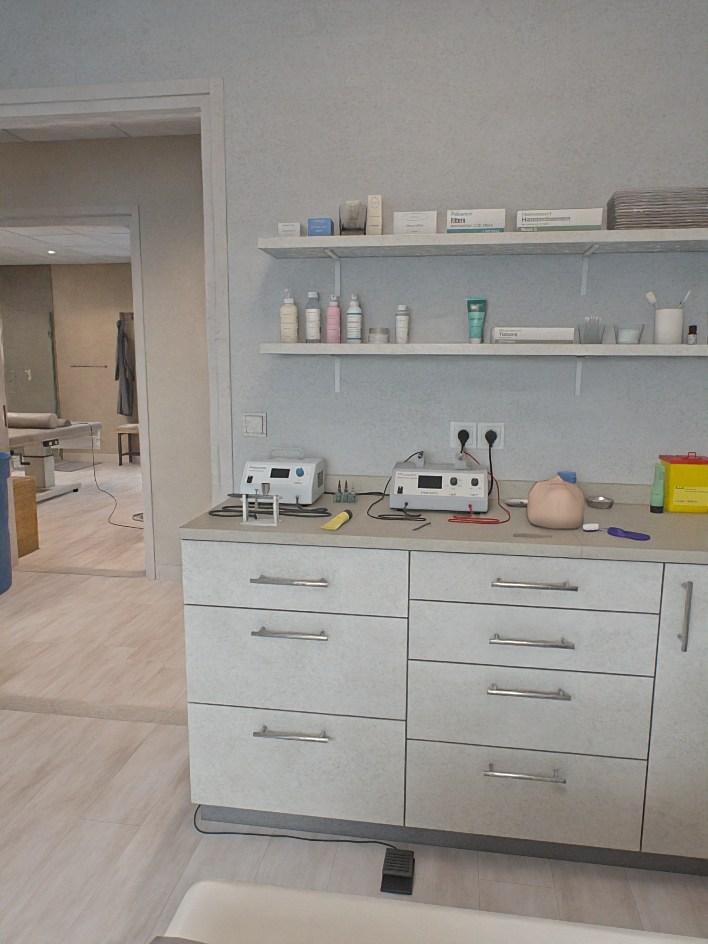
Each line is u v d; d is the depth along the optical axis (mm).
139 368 3821
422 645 1663
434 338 2059
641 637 1579
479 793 1704
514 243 1795
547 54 1888
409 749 1713
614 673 1612
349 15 1949
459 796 1714
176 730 2386
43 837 1846
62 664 2898
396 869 1663
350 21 1951
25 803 1987
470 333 1979
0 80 2132
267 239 1889
